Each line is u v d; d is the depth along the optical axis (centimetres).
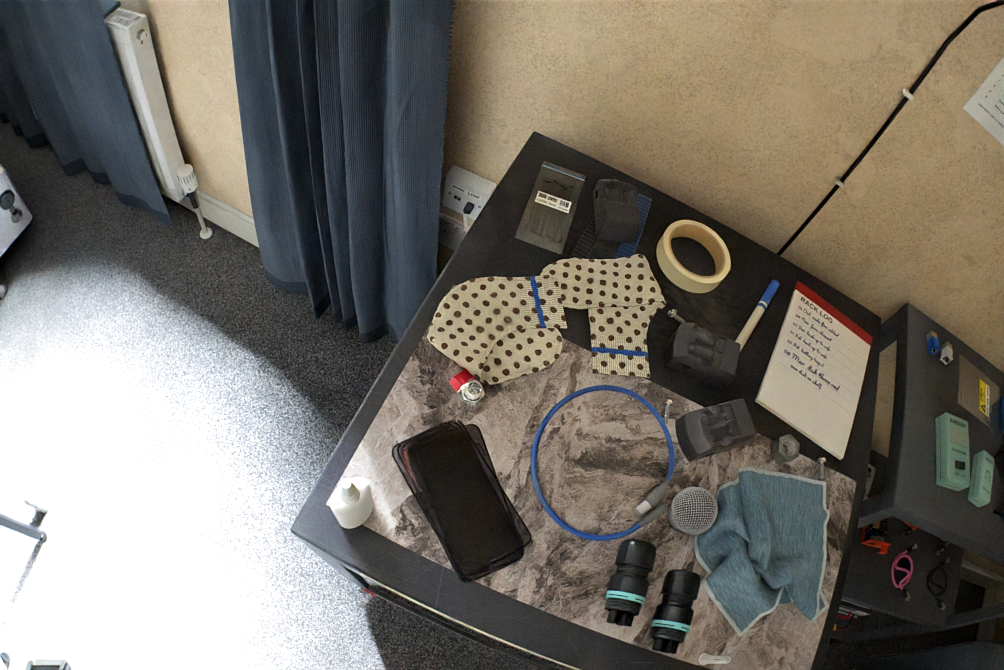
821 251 83.9
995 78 48.2
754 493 59.1
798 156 73.5
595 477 58.8
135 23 96.2
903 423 67.5
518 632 49.8
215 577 116.7
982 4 42.6
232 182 142.7
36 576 101.2
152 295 147.7
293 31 78.1
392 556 51.4
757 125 73.0
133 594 108.5
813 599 54.6
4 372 124.3
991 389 74.4
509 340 64.1
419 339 62.8
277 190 115.9
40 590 99.8
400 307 127.4
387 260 125.1
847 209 75.7
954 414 70.2
